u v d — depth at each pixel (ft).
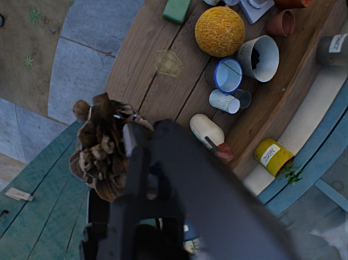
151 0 0.798
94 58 2.853
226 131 1.787
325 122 0.692
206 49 0.915
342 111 0.563
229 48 0.820
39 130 3.377
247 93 1.271
